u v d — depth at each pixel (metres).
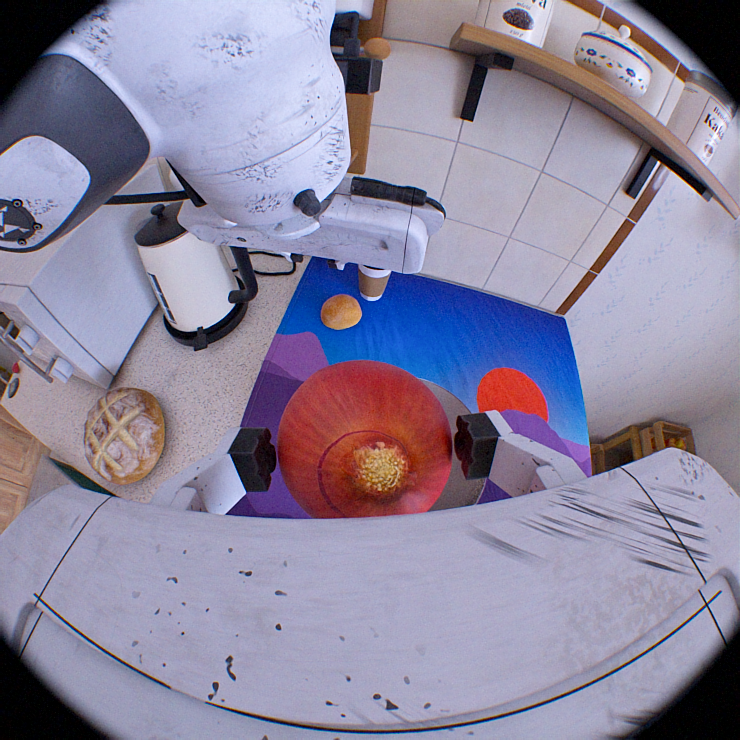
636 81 0.109
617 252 0.436
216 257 0.405
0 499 0.539
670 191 0.272
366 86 0.150
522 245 0.498
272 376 0.465
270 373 0.467
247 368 0.468
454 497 0.352
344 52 0.136
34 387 0.376
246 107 0.062
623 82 0.121
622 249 0.425
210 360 0.467
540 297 0.597
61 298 0.258
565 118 0.265
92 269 0.307
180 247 0.333
